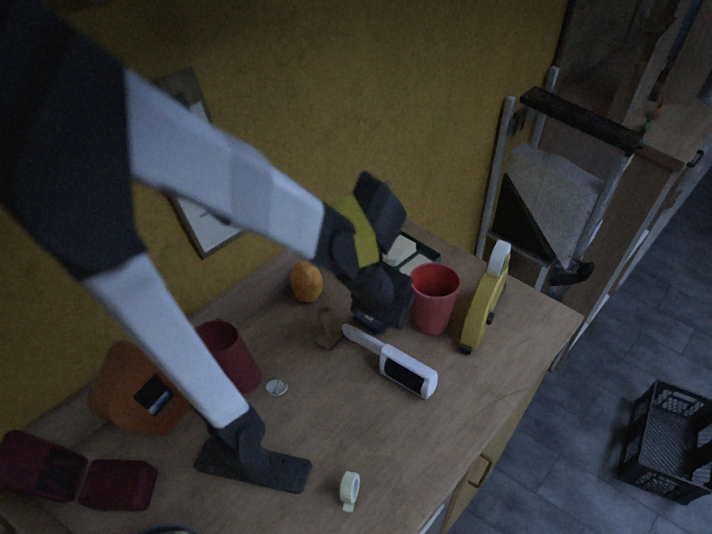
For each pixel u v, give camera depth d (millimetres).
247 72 488
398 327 562
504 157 1152
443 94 794
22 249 413
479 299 636
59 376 512
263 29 476
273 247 670
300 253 360
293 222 336
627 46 1370
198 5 416
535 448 1725
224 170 274
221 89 476
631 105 1067
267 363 660
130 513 537
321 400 641
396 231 434
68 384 527
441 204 1021
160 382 549
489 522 1563
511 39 869
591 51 1169
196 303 612
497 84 922
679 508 1677
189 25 419
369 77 633
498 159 1082
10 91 204
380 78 651
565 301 1600
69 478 510
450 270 659
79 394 535
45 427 519
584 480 1685
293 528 552
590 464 1721
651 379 1958
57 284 455
